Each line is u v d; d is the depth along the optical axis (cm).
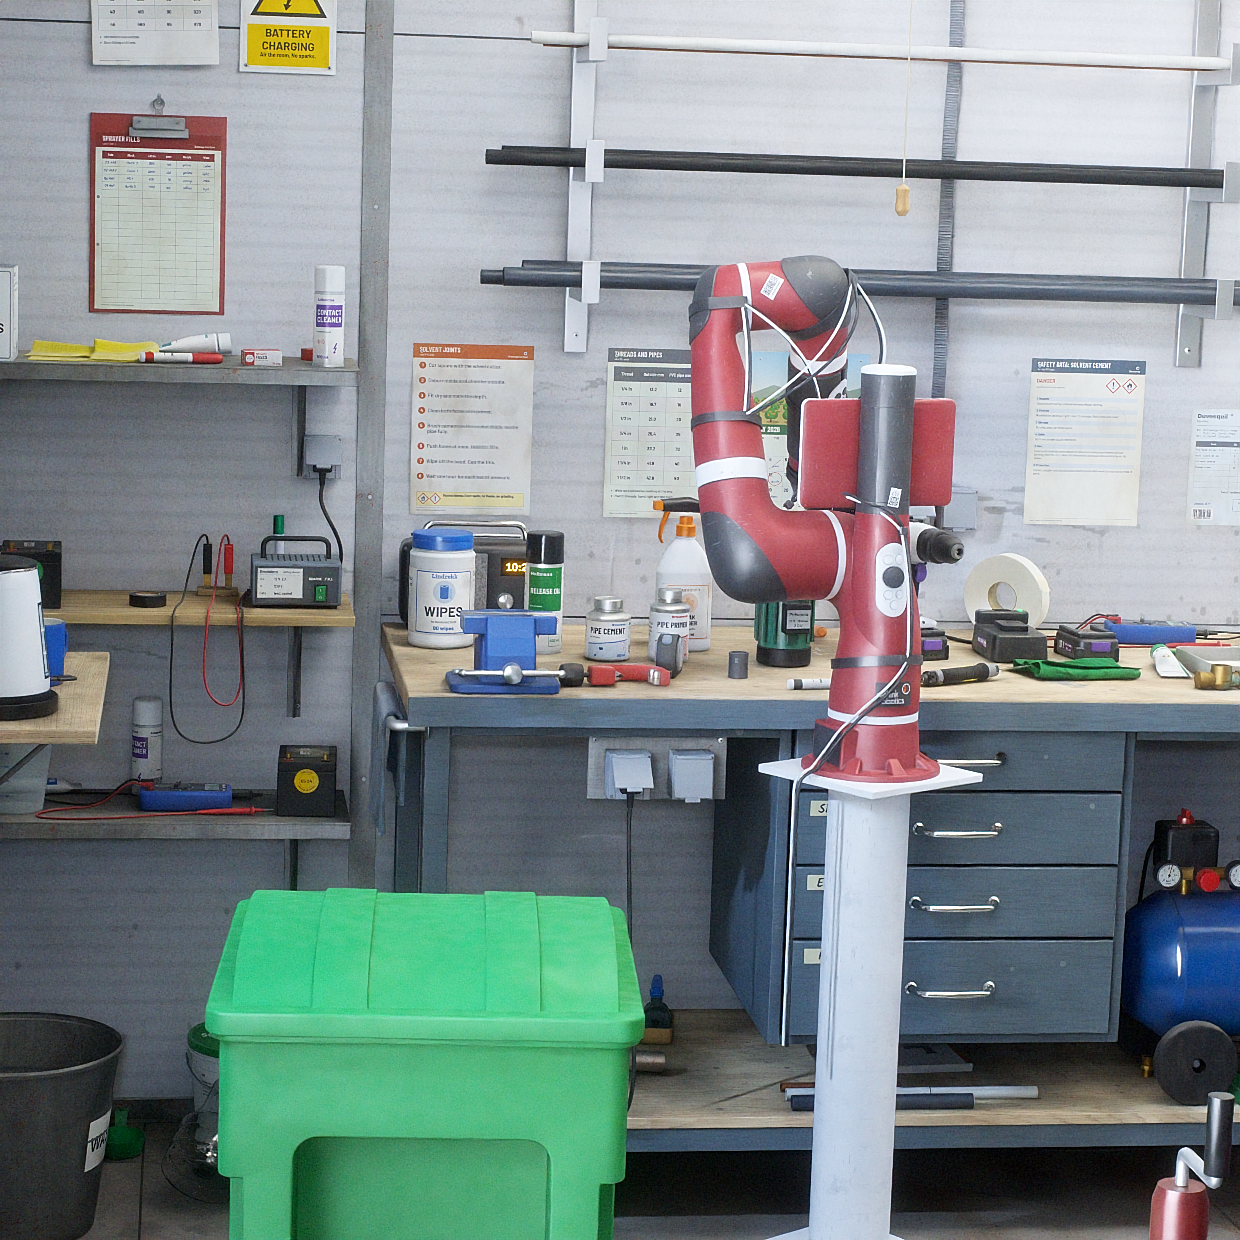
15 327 504.0
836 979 467.1
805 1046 533.9
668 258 537.4
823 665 509.8
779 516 460.4
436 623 511.9
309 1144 359.6
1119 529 556.0
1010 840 491.7
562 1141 350.1
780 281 465.3
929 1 536.7
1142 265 549.1
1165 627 542.3
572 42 510.1
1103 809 493.0
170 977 544.9
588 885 552.7
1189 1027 505.1
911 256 543.2
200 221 525.0
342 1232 361.4
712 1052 528.5
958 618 554.4
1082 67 542.2
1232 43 524.4
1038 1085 516.0
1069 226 546.2
